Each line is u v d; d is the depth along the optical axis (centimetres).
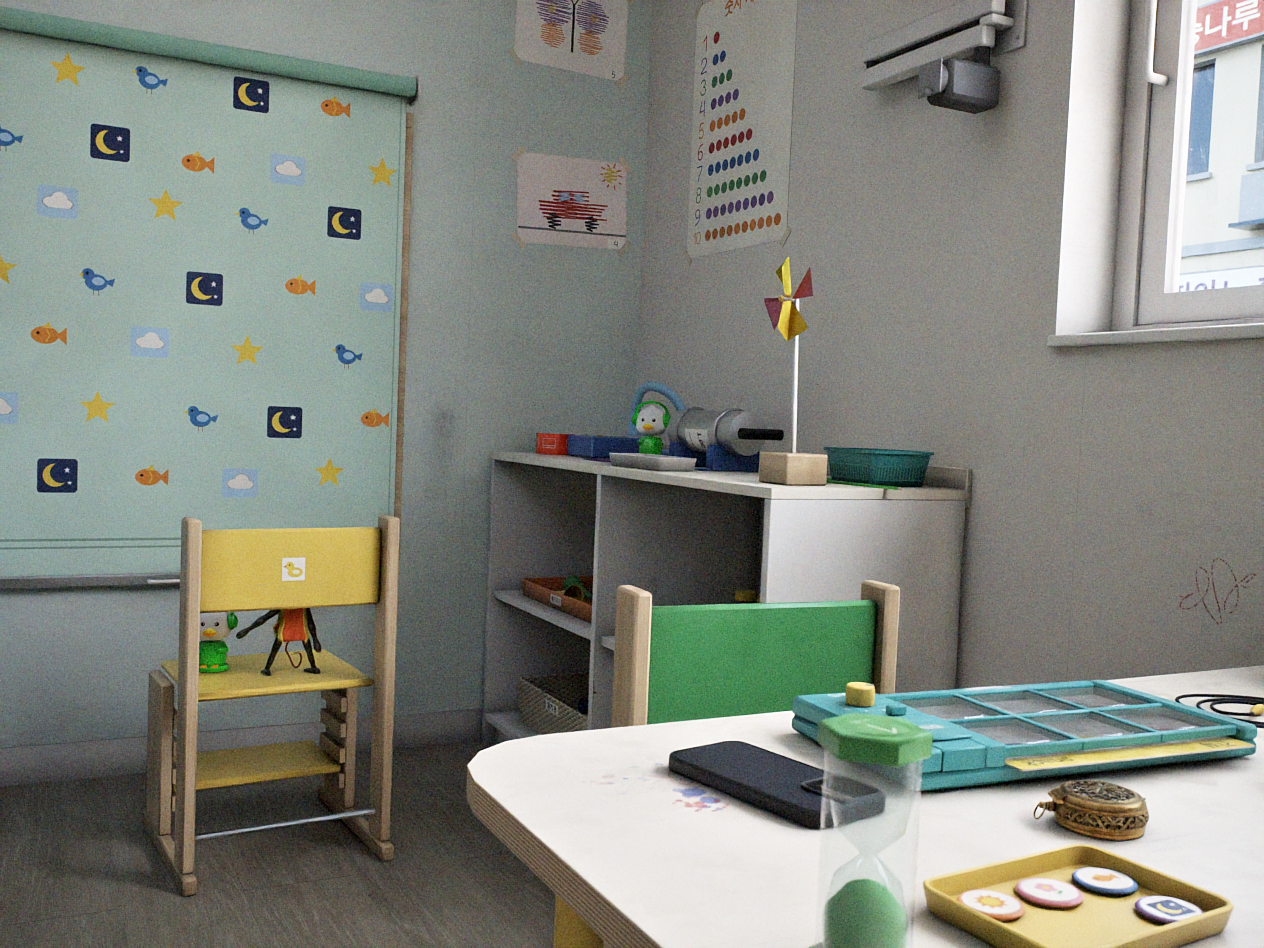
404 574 276.9
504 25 279.6
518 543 285.7
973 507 192.7
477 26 276.6
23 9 233.4
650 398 295.0
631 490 231.5
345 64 263.0
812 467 184.0
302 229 258.1
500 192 281.8
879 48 207.6
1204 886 67.0
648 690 133.3
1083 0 176.0
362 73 258.1
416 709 280.4
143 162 242.5
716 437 225.4
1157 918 60.5
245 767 222.3
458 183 276.9
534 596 271.2
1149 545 162.2
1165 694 117.0
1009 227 186.4
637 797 78.5
